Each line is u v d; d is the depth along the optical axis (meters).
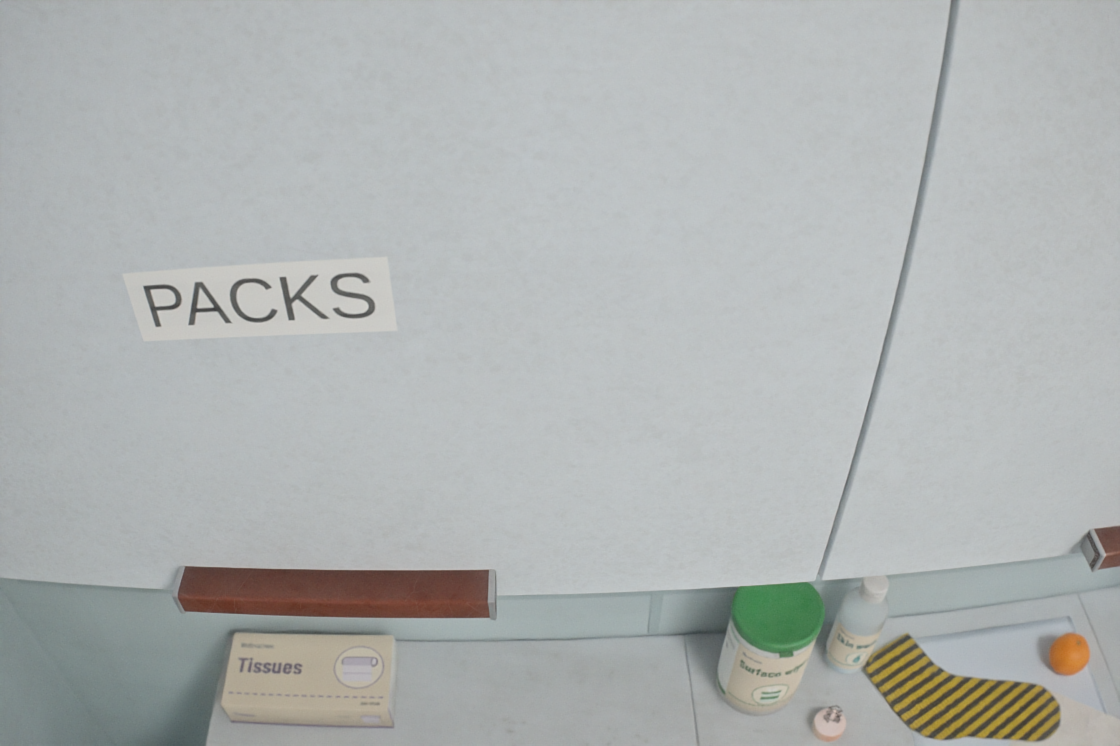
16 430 0.449
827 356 0.431
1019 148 0.356
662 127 0.353
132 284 0.391
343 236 0.381
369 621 1.101
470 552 0.518
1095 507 0.519
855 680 1.062
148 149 0.347
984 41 0.324
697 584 0.544
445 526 0.503
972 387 0.447
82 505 0.490
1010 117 0.346
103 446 0.458
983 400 0.453
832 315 0.415
